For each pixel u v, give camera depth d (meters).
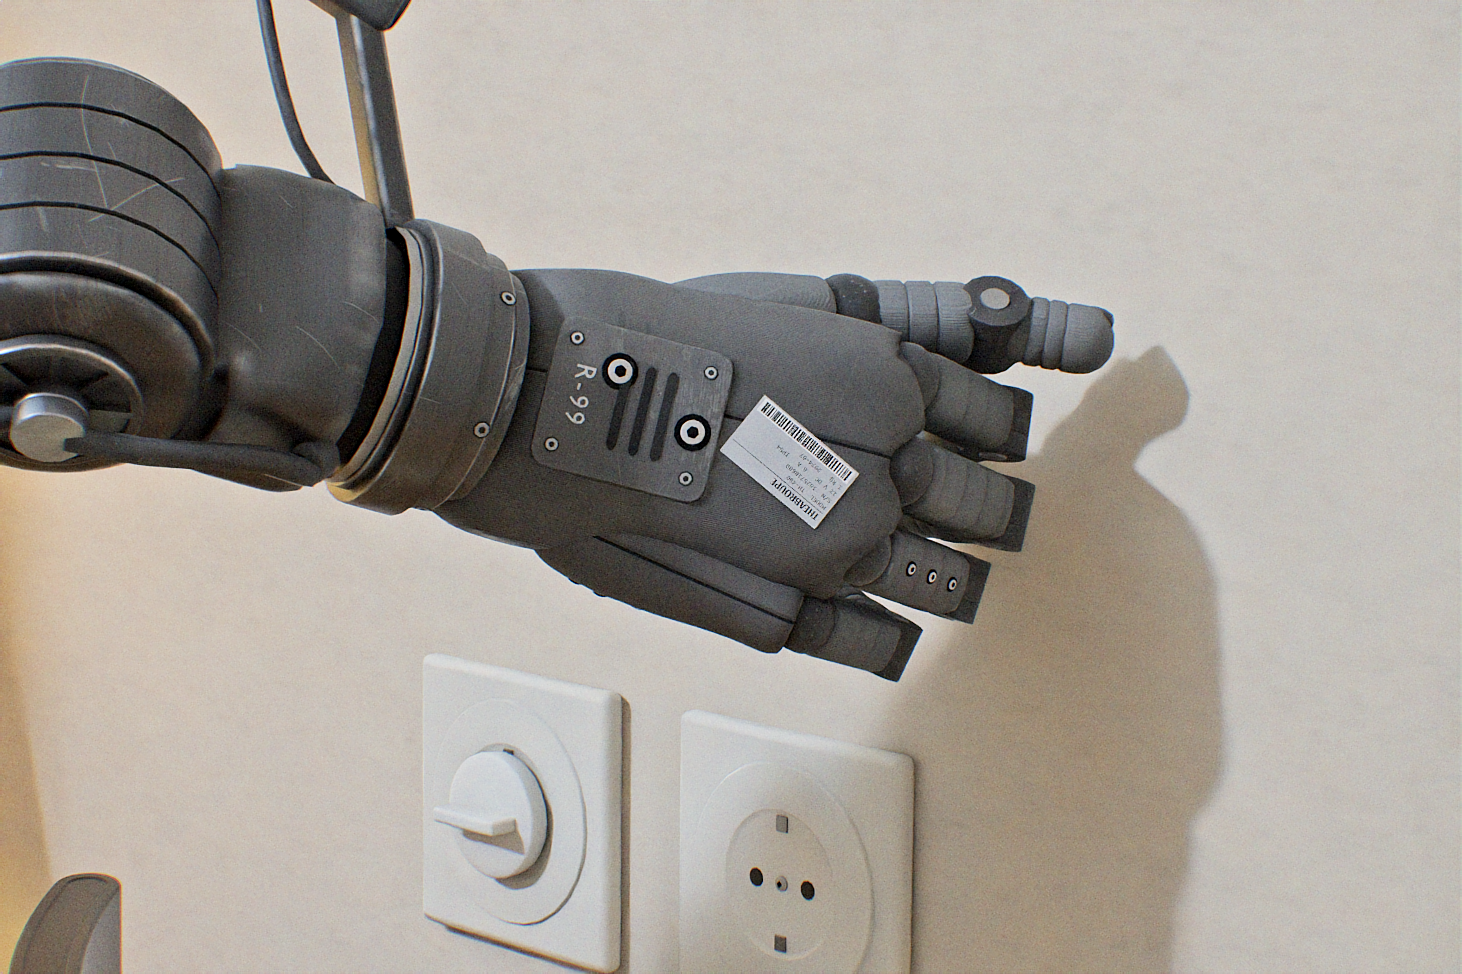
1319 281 0.738
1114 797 0.793
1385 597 0.733
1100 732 0.794
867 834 0.841
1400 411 0.726
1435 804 0.728
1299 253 0.741
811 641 0.726
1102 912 0.799
